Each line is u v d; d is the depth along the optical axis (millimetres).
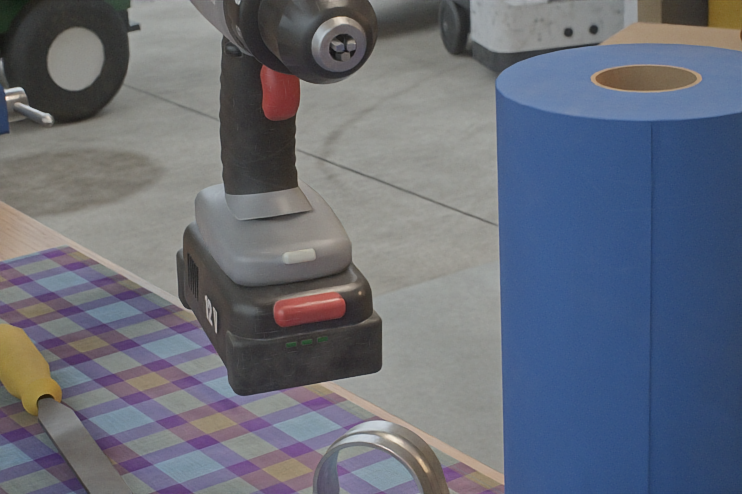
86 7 5095
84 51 5144
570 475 757
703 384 732
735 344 732
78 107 5159
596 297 723
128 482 1047
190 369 1199
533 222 734
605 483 749
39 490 1042
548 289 737
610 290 720
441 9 5767
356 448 1077
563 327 737
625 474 745
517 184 738
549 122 713
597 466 748
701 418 737
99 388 1176
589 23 5332
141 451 1085
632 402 734
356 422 1111
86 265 1397
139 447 1090
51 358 1226
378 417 1116
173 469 1061
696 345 726
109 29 5156
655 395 732
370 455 1067
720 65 766
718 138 699
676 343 724
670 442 738
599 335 728
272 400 1147
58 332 1270
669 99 719
